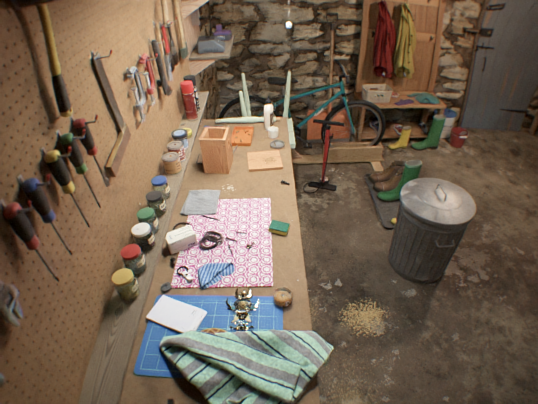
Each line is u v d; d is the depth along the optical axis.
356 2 3.219
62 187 0.754
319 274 2.442
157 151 1.491
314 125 3.766
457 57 3.499
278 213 1.584
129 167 1.187
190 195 1.697
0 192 0.568
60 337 0.741
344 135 3.815
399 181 3.059
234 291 1.262
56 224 0.759
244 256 1.384
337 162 3.493
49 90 0.720
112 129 1.060
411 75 3.483
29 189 0.626
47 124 0.722
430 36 3.321
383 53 3.326
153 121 1.447
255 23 3.406
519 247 2.513
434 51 3.411
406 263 2.289
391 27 3.242
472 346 1.934
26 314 0.624
